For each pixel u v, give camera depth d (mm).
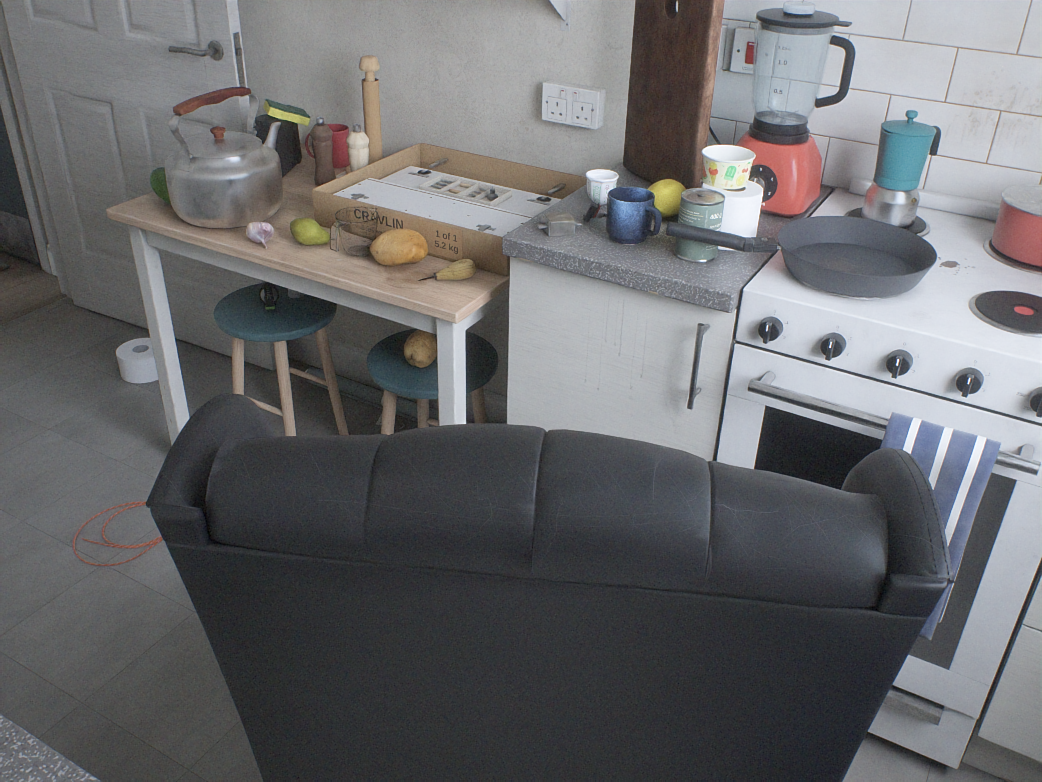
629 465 699
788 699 799
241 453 744
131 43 2775
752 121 2079
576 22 2192
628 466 698
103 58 2857
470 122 2457
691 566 693
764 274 1662
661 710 835
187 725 1941
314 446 741
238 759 1875
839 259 1690
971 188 1913
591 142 2305
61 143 3133
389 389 2226
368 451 731
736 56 2017
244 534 731
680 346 1730
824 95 1979
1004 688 1697
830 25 1739
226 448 751
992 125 1845
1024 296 1588
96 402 2955
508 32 2291
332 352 3092
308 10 2564
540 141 2376
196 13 2610
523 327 1897
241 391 2631
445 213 2130
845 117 1977
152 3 2670
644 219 1736
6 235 3800
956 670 1719
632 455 708
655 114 1974
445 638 797
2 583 2276
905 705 1781
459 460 705
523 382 1960
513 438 718
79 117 3027
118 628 2162
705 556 690
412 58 2462
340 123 2678
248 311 2512
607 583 712
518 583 727
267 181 2190
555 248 1745
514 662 810
